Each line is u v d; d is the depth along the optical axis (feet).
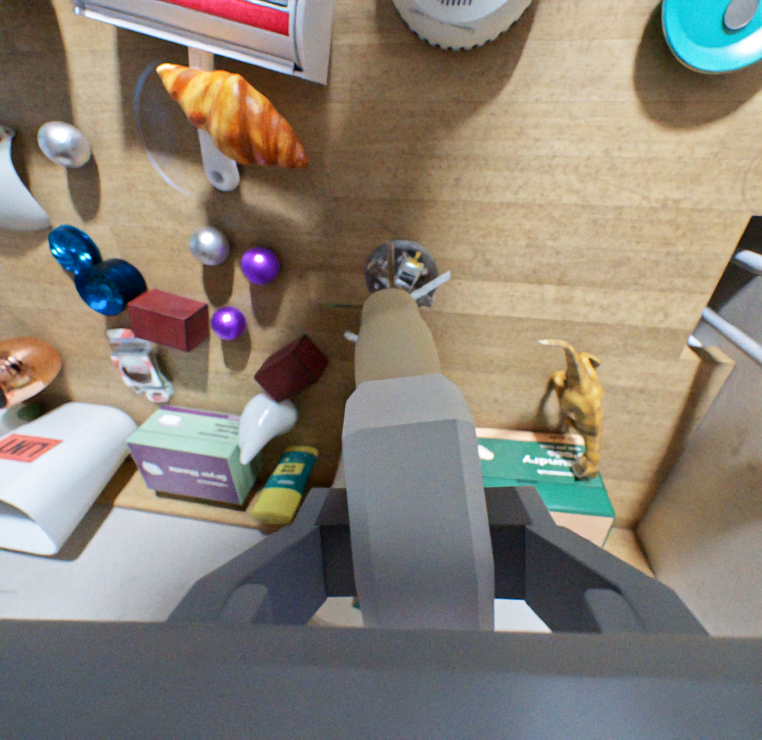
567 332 1.430
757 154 1.056
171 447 1.759
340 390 1.765
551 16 0.973
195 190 1.367
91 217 1.492
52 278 1.685
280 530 0.251
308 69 0.971
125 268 1.539
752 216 1.377
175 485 1.914
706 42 0.941
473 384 1.626
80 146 1.270
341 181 1.270
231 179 1.264
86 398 2.093
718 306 1.507
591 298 1.346
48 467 1.664
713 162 1.081
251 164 1.082
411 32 1.035
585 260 1.280
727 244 1.186
